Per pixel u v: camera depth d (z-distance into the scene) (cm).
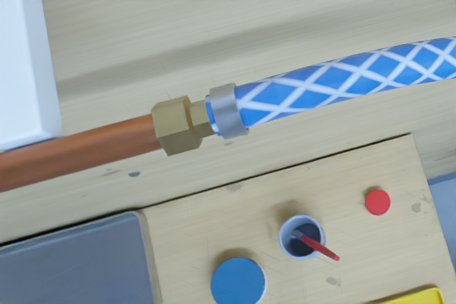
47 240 79.3
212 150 65.5
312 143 75.3
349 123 71.1
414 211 81.7
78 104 43.9
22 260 79.1
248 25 39.6
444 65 24.1
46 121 23.7
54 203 67.8
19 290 78.2
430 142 97.2
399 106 70.2
